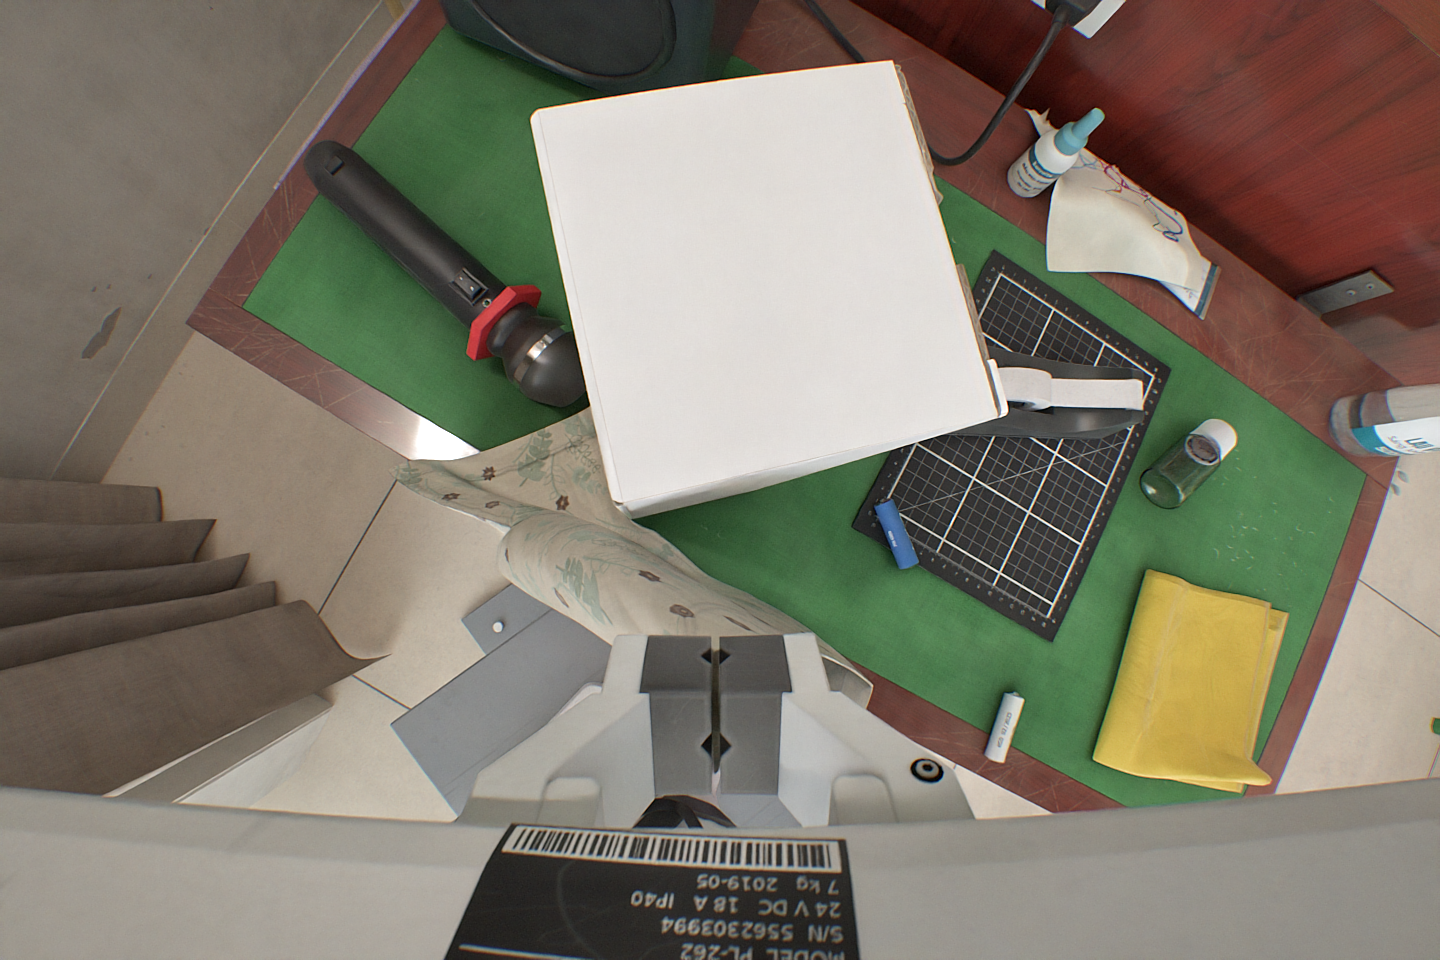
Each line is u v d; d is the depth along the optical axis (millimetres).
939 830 55
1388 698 1429
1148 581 485
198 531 1139
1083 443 499
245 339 440
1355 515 528
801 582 468
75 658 628
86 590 799
